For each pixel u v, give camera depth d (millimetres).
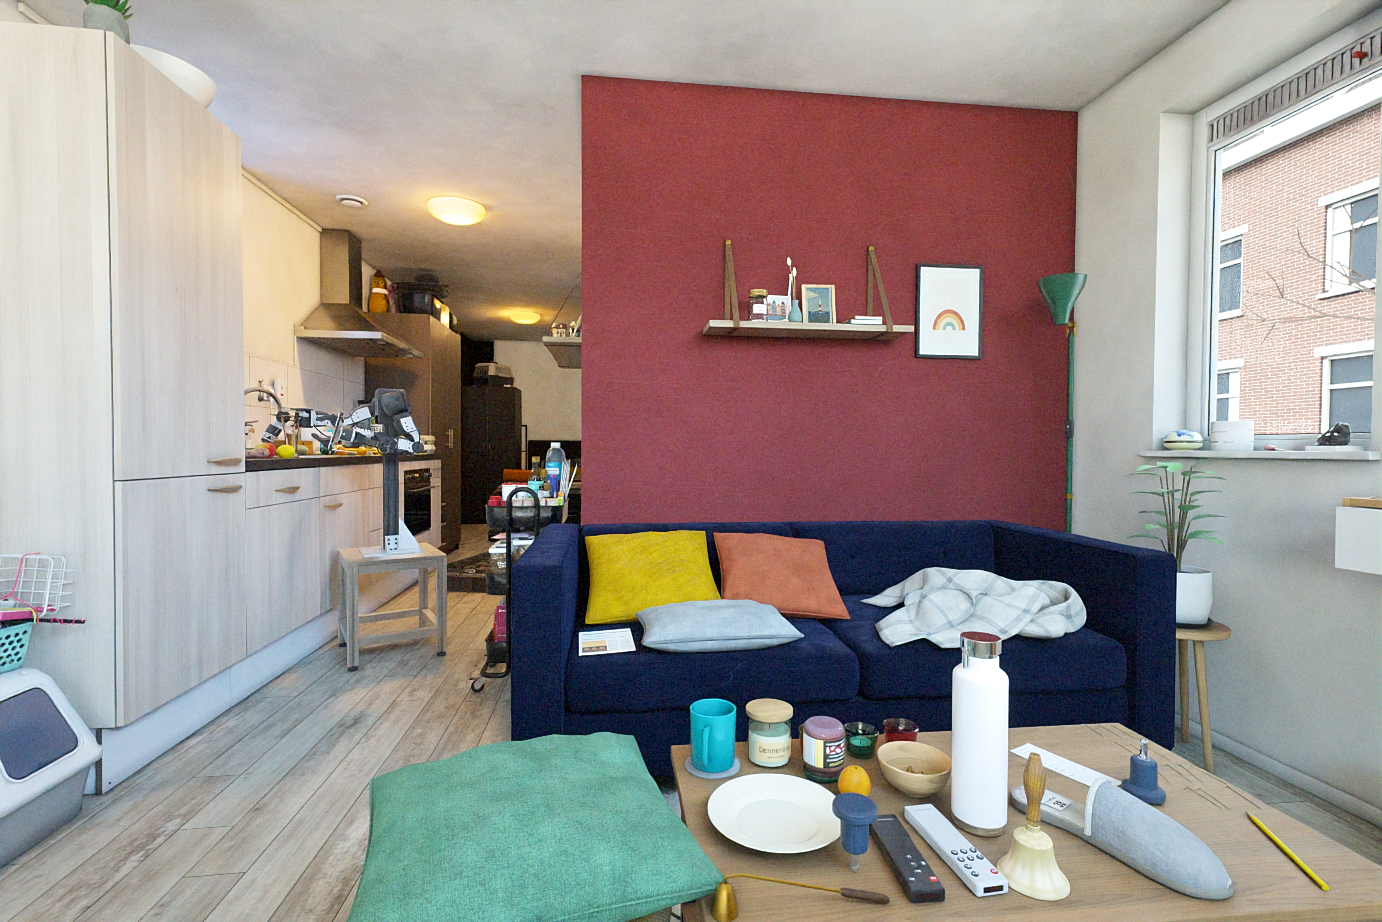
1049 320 2768
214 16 2186
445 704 2426
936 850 869
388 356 4813
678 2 2096
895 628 1831
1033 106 2722
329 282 4291
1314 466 1836
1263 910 770
